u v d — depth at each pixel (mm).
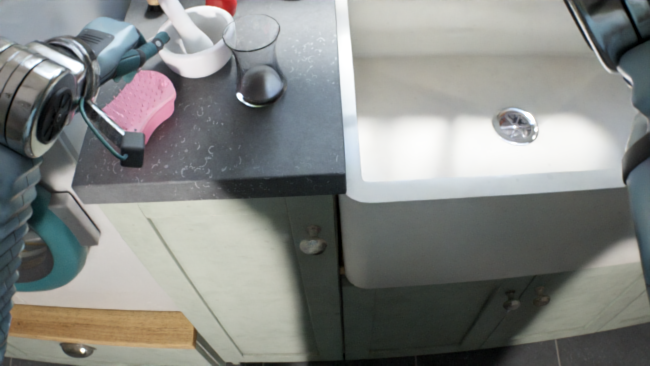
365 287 779
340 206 621
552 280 862
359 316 950
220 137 576
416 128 922
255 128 581
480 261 717
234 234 690
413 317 995
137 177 550
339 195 601
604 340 1293
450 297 914
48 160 611
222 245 716
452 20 957
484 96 960
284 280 820
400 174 868
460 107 946
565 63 1008
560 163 867
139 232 666
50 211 659
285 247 724
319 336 1048
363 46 1010
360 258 694
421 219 605
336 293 850
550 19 947
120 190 554
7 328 373
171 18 607
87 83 369
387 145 903
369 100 963
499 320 1027
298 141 568
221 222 663
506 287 870
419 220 607
